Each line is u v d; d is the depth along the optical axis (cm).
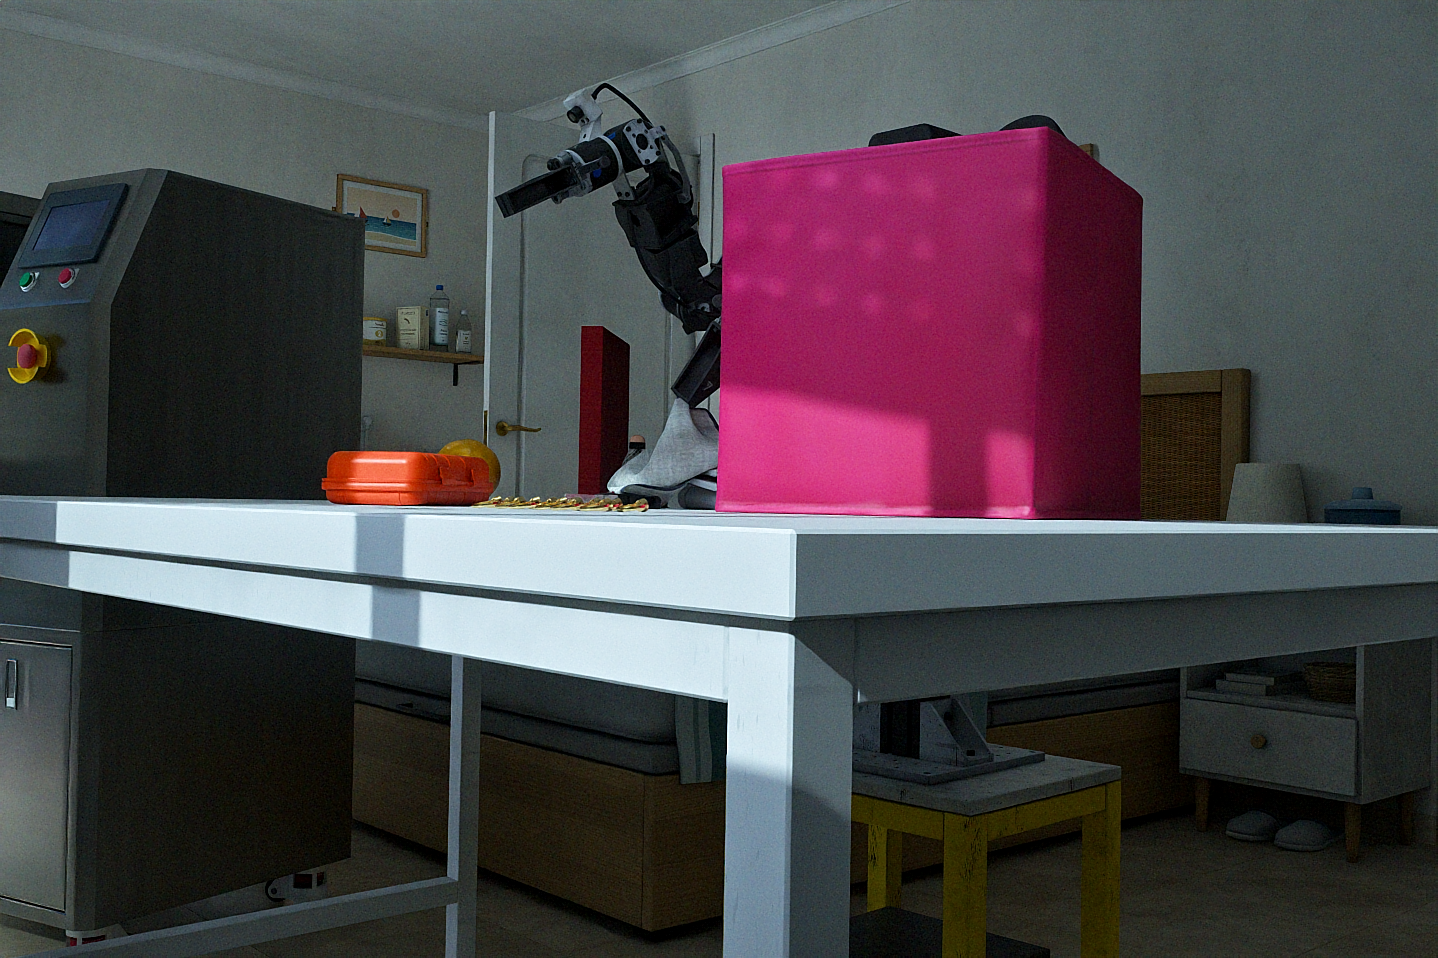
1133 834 345.0
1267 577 69.4
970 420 103.1
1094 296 111.8
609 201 519.4
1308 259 366.4
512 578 59.9
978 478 103.0
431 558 64.8
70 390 230.1
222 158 568.5
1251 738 331.6
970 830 151.2
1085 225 108.8
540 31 525.3
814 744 49.7
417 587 67.6
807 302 110.5
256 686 255.2
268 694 257.6
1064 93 423.6
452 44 542.4
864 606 50.0
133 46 543.8
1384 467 350.7
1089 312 110.5
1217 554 66.2
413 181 624.8
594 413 163.9
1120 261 117.9
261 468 255.7
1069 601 58.3
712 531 50.6
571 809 267.8
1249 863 319.0
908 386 106.1
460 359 617.9
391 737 319.7
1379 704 322.4
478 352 646.7
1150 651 64.2
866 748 175.7
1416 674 335.3
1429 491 342.6
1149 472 395.4
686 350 543.4
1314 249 365.2
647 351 531.1
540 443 499.5
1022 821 158.5
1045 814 161.9
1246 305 378.7
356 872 297.0
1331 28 363.4
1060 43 425.1
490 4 497.7
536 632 60.3
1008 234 102.1
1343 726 318.6
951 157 104.7
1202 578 65.3
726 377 114.7
